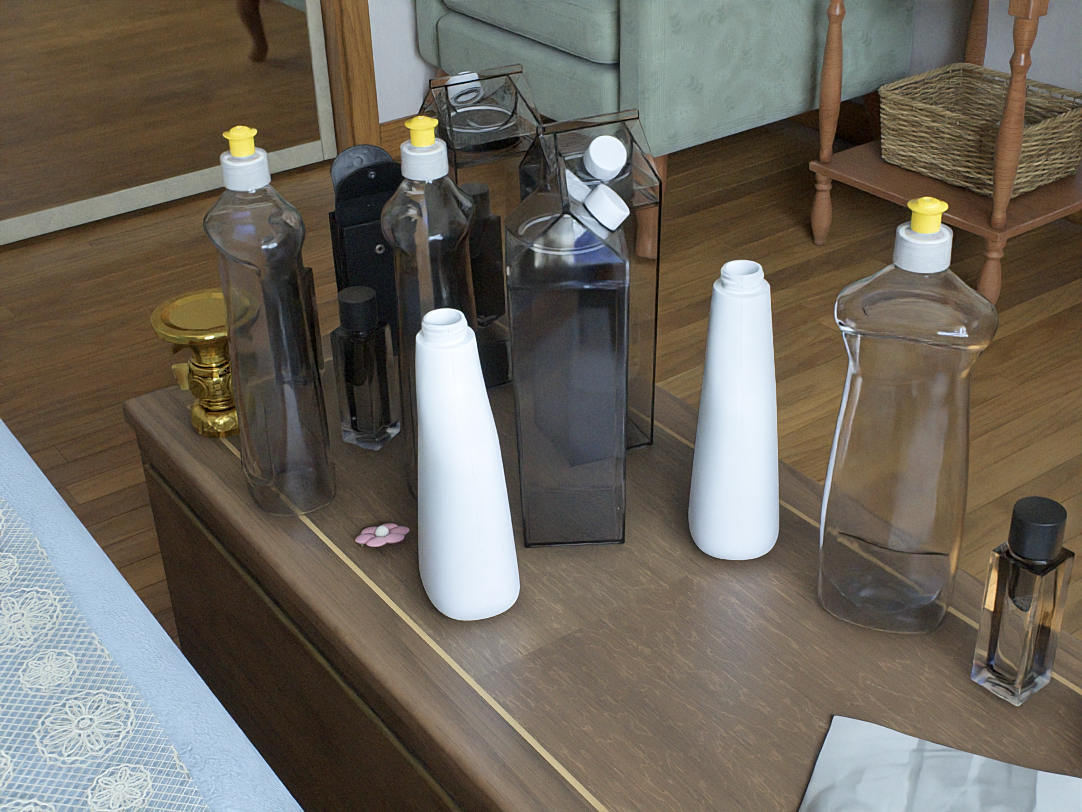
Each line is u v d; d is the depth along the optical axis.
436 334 0.856
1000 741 0.806
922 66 2.781
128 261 2.591
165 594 1.734
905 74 2.657
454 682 0.864
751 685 0.853
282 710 1.088
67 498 1.923
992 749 0.800
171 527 1.186
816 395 2.094
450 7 2.717
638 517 1.007
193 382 1.100
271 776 0.610
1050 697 0.835
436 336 0.856
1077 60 2.494
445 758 0.823
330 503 1.035
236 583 1.080
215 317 1.083
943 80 2.505
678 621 0.906
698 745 0.811
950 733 0.812
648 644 0.888
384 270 1.175
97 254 2.623
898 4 2.561
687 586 0.937
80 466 1.993
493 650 0.888
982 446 1.960
